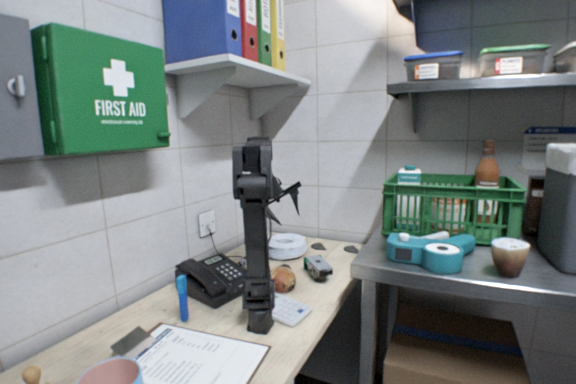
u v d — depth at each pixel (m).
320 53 1.368
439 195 0.940
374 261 0.834
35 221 0.711
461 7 1.102
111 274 0.893
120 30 0.872
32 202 0.704
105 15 0.829
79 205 0.803
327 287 1.019
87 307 0.832
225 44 0.893
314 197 1.494
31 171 0.699
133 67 0.791
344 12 1.292
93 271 0.844
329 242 1.438
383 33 1.239
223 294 0.927
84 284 0.823
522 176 1.104
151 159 0.998
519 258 0.674
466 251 0.826
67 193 0.774
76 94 0.670
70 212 0.783
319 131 1.429
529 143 1.076
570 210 0.682
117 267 0.909
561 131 1.025
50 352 0.713
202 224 1.212
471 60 1.118
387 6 1.215
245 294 0.826
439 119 1.201
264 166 0.706
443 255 0.731
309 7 1.354
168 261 1.082
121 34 0.876
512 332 1.029
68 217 0.779
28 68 0.625
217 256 1.116
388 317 1.337
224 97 1.298
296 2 1.376
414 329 1.084
